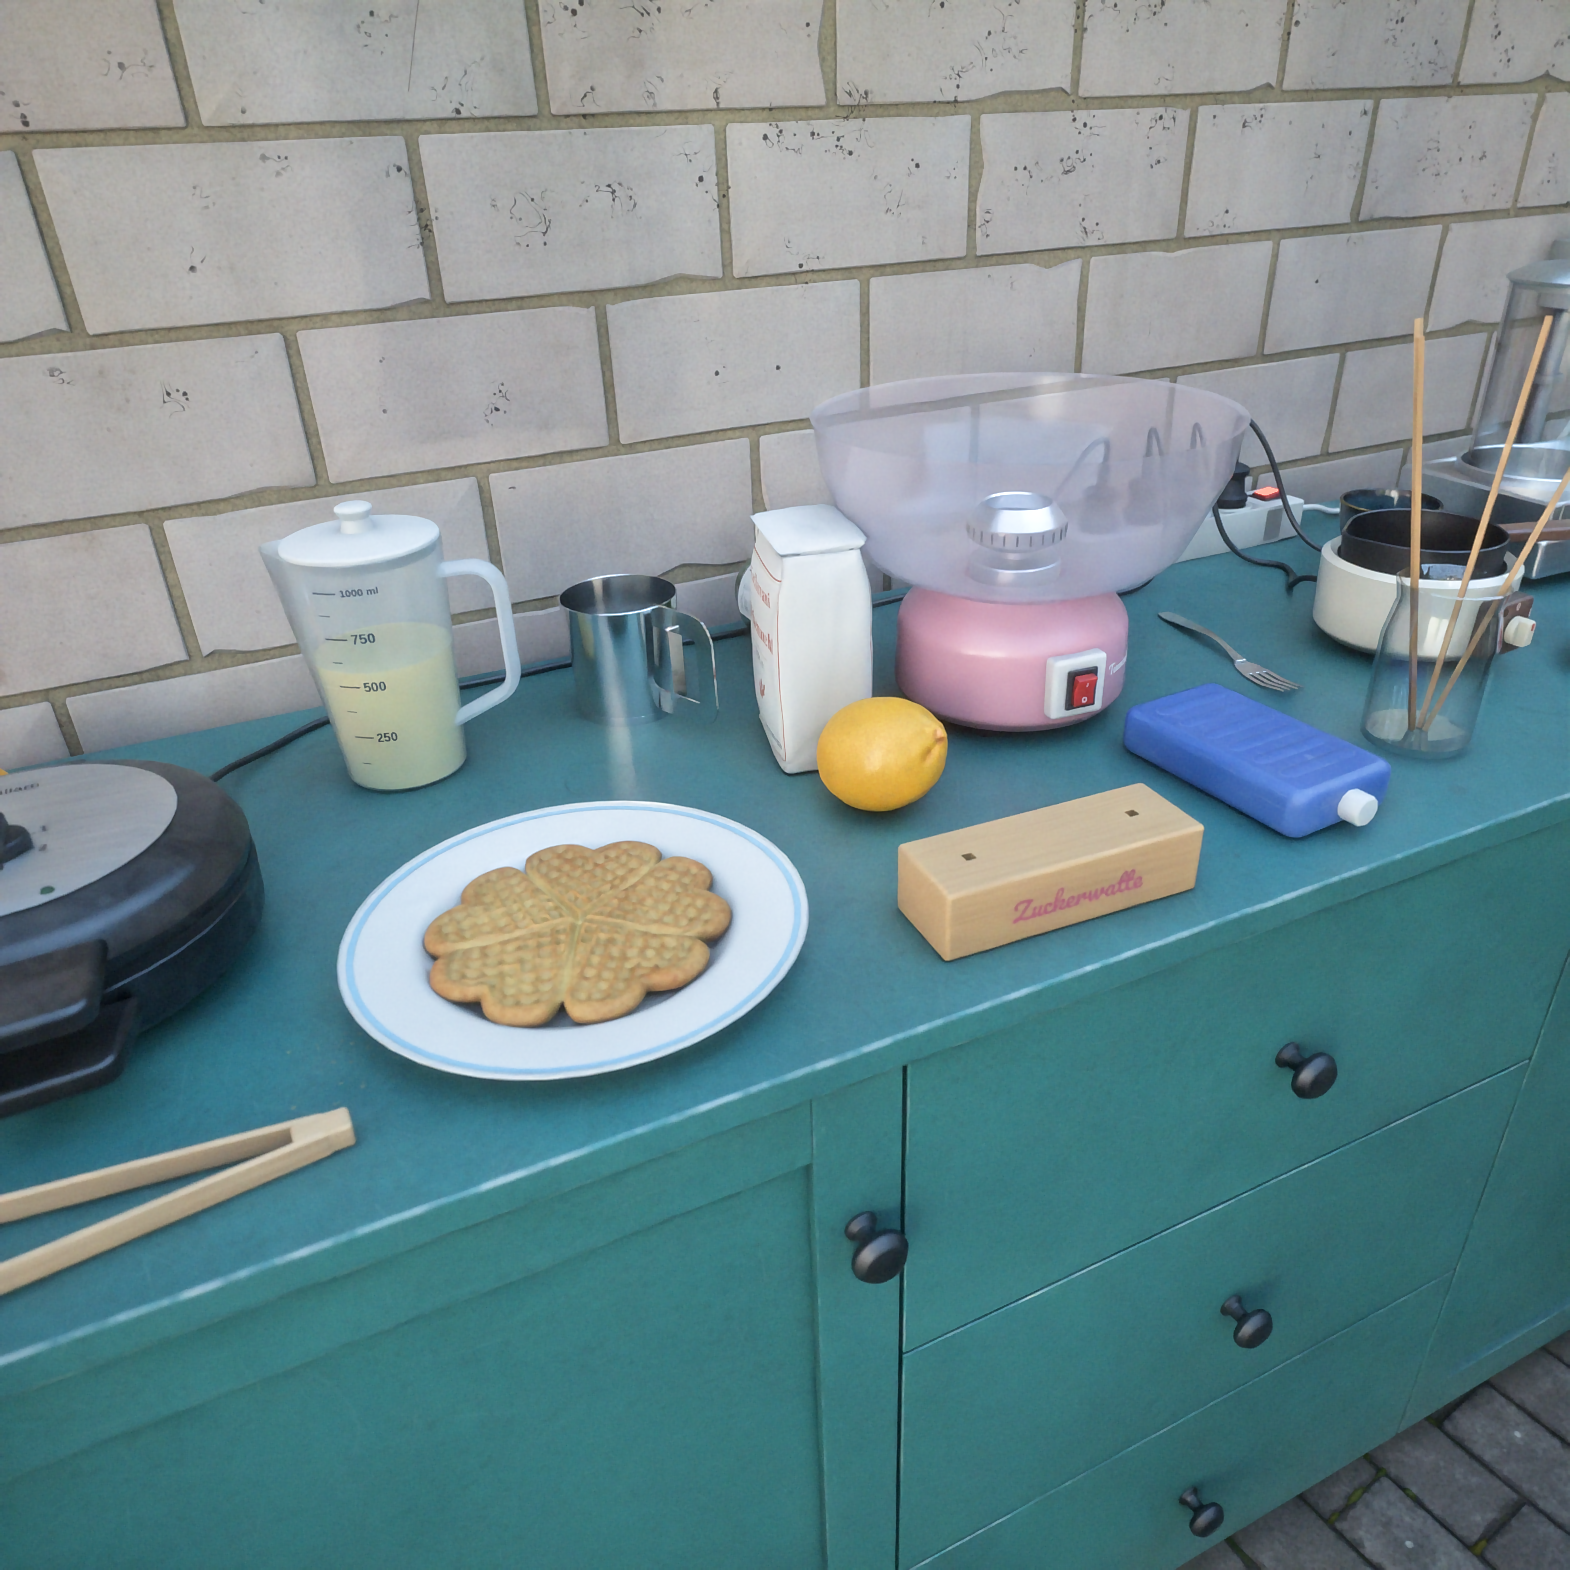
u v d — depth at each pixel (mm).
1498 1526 1202
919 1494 835
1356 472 1434
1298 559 1212
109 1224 493
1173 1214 819
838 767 761
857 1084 618
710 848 728
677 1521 734
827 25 954
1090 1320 833
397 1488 611
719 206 979
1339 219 1258
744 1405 712
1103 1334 850
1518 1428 1287
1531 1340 1267
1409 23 1189
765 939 643
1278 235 1236
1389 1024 836
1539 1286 1228
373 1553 625
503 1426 626
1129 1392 908
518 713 953
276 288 866
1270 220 1220
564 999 606
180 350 856
